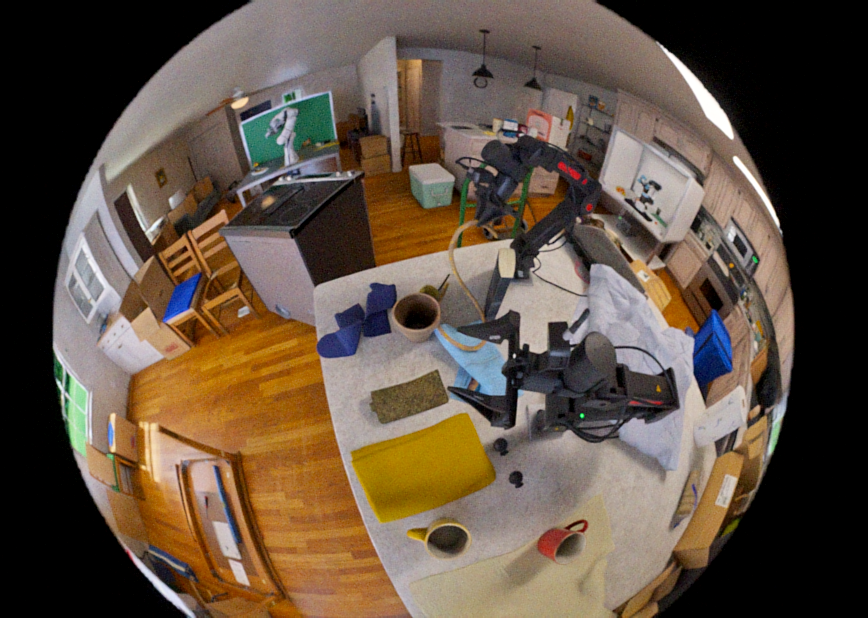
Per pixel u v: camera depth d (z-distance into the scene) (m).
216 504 0.943
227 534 0.821
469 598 0.293
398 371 0.625
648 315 0.651
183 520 0.738
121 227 0.646
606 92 1.731
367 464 0.490
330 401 0.579
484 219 0.558
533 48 1.168
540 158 0.410
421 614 0.265
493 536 0.395
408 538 0.401
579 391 0.297
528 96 3.211
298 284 1.341
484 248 0.877
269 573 0.712
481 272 0.808
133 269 1.004
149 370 1.482
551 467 0.477
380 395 0.564
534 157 0.409
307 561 0.869
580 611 0.140
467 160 2.235
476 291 0.763
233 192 3.197
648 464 0.422
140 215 1.524
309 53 1.314
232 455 1.153
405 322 0.667
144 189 1.397
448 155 2.567
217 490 1.012
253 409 1.420
